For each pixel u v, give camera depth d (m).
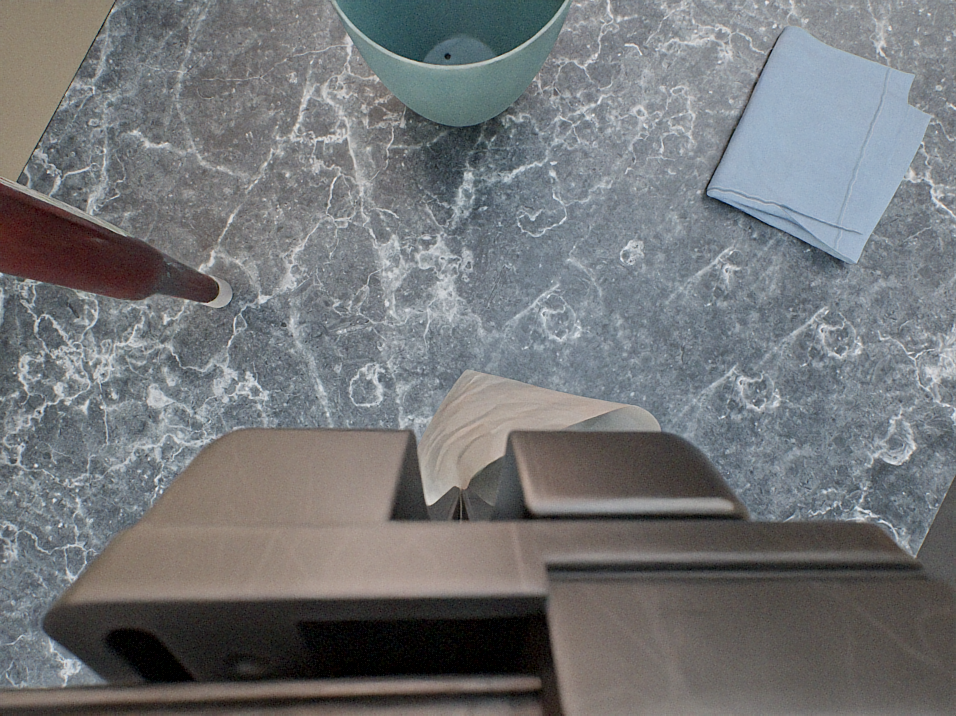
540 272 0.359
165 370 0.364
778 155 0.348
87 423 0.364
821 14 0.361
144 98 0.374
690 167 0.359
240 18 0.375
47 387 0.366
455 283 0.360
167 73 0.375
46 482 0.363
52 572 0.360
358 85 0.370
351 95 0.369
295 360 0.362
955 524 1.163
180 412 0.362
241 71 0.373
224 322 0.364
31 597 0.359
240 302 0.365
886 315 0.350
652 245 0.357
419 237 0.363
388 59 0.248
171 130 0.372
